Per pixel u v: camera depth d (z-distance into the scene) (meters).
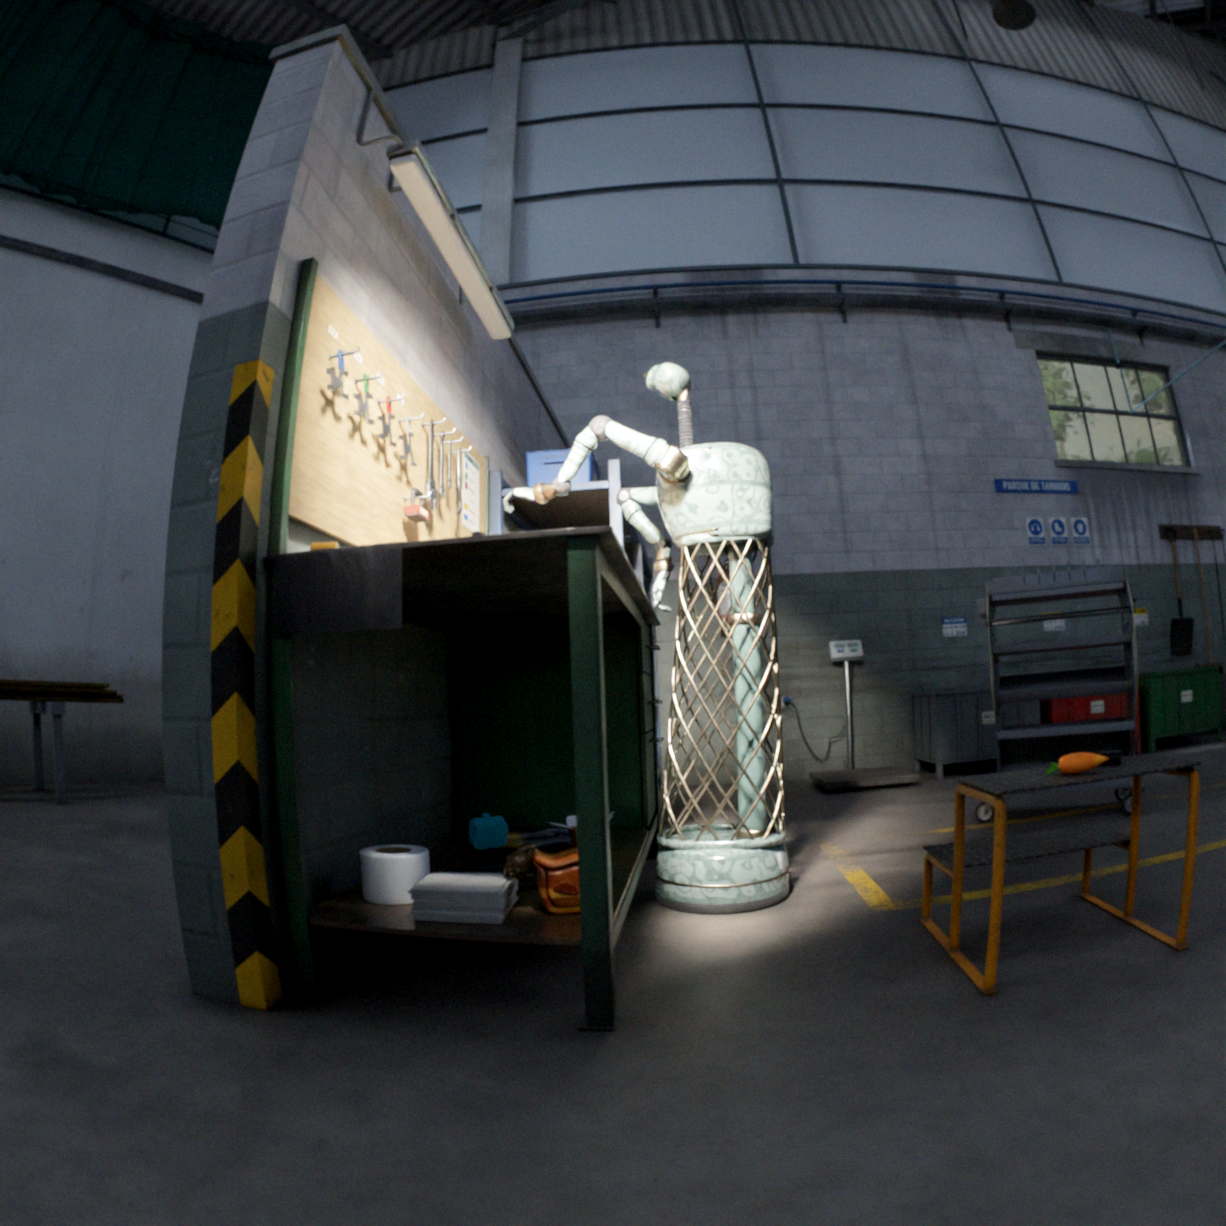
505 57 5.908
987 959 1.126
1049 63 5.328
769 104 5.567
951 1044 0.950
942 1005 1.108
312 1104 0.840
